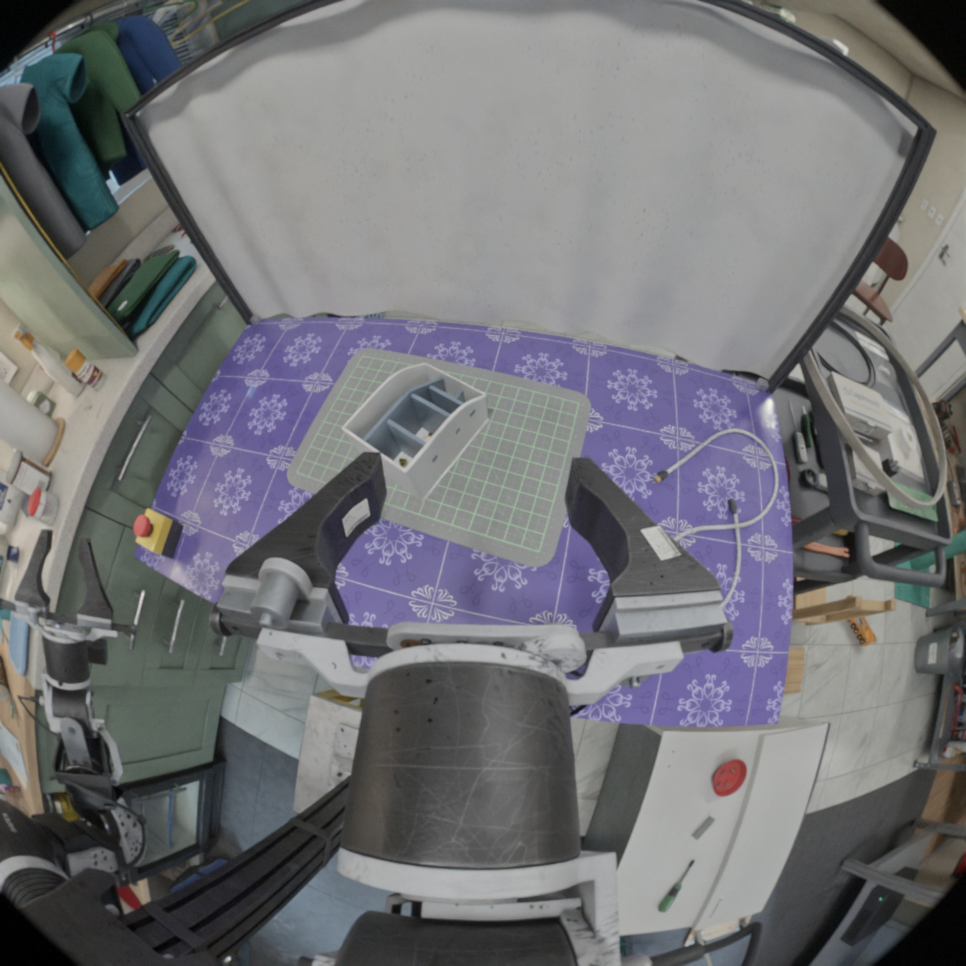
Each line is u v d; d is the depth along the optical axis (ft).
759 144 0.763
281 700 3.558
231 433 2.061
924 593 2.951
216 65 0.656
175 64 0.770
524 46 0.715
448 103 0.986
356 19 0.601
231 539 1.775
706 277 1.494
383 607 1.595
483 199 1.443
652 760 2.208
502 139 1.143
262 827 2.822
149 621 2.136
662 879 1.623
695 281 1.549
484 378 2.035
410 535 1.720
